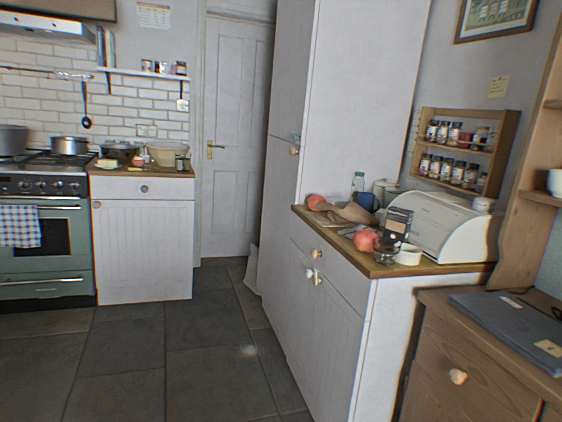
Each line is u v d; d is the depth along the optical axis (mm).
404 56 1747
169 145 2607
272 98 2166
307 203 1824
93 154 2467
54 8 1880
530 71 1268
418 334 1251
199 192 2937
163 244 2389
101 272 2323
